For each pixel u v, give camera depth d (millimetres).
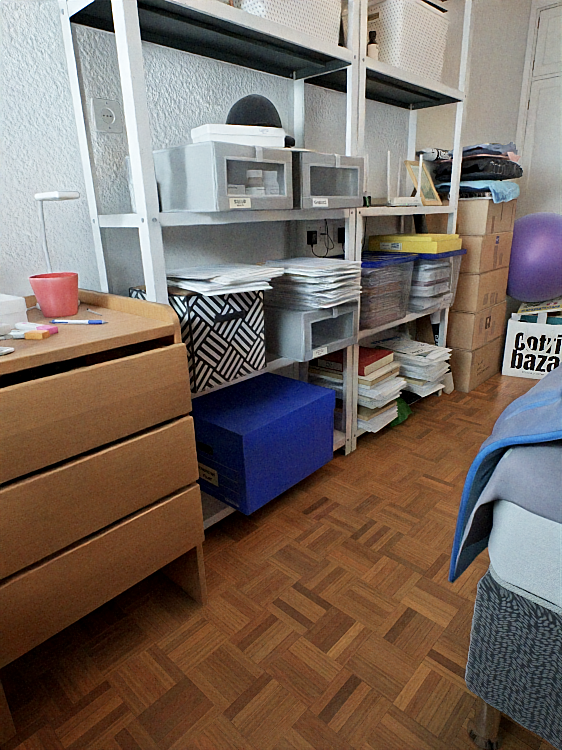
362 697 1036
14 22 1139
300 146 1843
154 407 1010
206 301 1283
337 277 1526
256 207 1262
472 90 2905
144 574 1081
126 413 963
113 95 1342
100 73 1305
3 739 961
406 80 1829
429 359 2257
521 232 2796
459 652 1134
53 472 875
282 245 1961
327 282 1492
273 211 1453
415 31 1834
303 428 1650
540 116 3418
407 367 2329
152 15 1206
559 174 3428
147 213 1146
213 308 1305
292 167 1426
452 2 2542
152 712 1017
